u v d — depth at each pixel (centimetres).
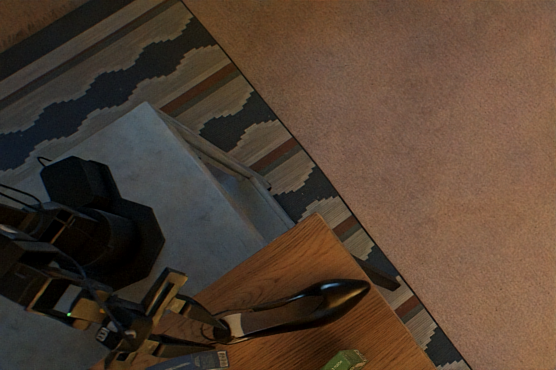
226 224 110.3
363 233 167.6
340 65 179.4
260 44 180.7
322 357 87.4
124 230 105.0
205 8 183.0
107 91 176.6
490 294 164.3
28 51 179.1
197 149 132.5
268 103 176.6
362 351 87.6
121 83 177.2
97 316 66.1
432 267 166.0
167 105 175.8
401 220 169.0
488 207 169.9
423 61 179.8
